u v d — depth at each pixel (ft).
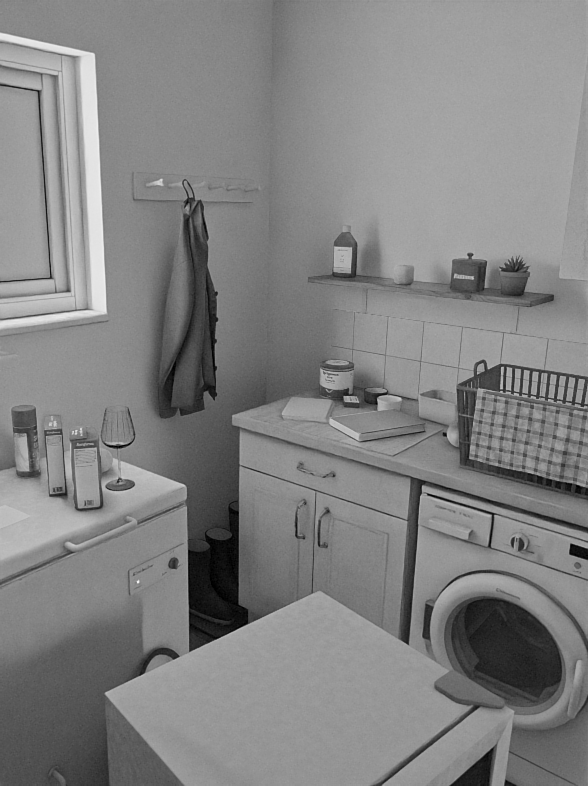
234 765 3.176
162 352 8.057
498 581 6.047
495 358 7.820
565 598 5.824
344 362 8.593
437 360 8.274
